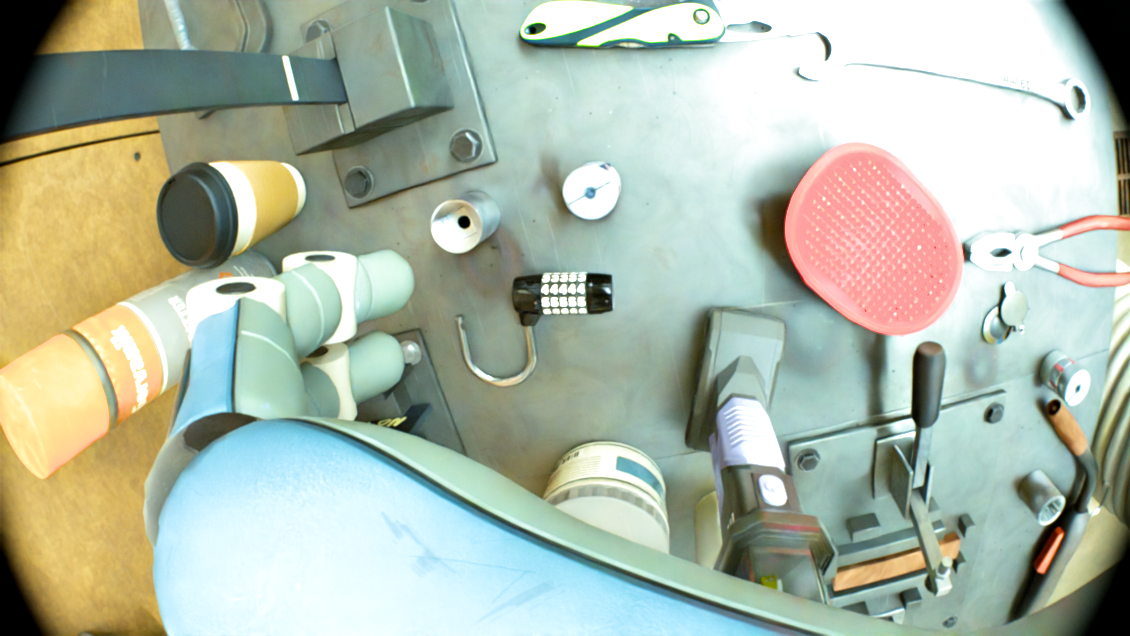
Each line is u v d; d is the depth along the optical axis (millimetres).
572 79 313
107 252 339
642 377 379
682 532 425
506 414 406
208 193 258
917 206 278
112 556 291
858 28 272
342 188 350
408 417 389
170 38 328
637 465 378
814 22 267
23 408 172
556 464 409
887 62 271
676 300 356
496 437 415
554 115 323
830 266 297
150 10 319
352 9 301
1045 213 286
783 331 332
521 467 422
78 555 260
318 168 356
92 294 321
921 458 320
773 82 295
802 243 294
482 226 313
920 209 276
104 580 276
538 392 395
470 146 321
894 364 348
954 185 295
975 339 330
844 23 272
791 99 297
